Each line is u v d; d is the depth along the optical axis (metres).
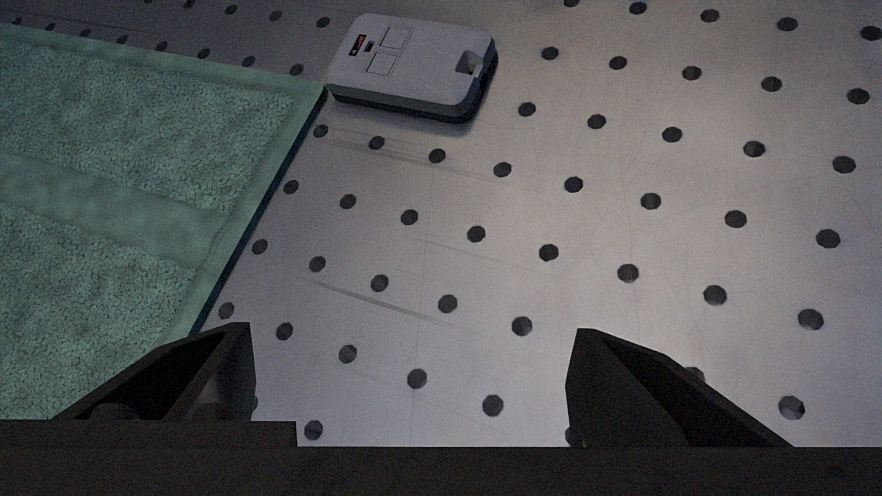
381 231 0.232
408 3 0.277
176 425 0.054
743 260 0.196
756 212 0.201
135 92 0.290
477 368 0.203
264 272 0.237
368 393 0.208
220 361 0.097
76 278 0.253
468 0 0.269
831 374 0.177
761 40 0.227
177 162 0.265
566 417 0.190
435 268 0.221
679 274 0.199
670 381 0.106
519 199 0.224
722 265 0.197
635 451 0.050
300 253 0.237
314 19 0.287
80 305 0.247
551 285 0.208
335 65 0.252
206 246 0.244
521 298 0.209
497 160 0.233
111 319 0.240
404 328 0.214
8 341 0.248
